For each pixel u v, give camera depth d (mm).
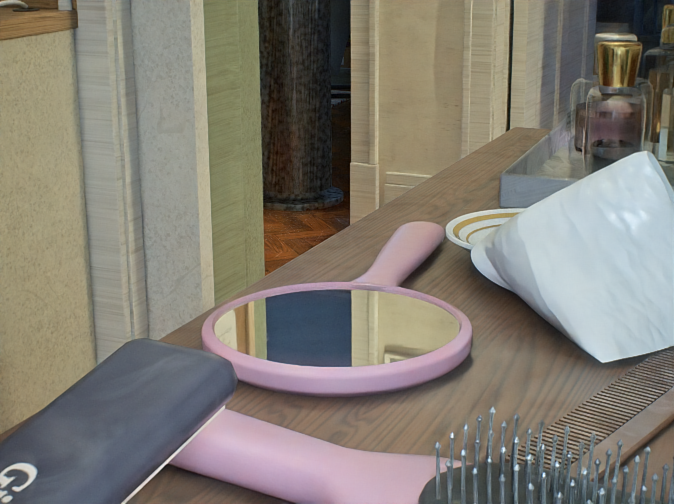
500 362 490
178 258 1815
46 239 1705
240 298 534
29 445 240
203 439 386
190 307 1830
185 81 1728
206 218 1800
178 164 1770
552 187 718
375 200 3382
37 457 236
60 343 1763
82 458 234
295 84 3705
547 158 848
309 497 365
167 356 265
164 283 1838
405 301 534
